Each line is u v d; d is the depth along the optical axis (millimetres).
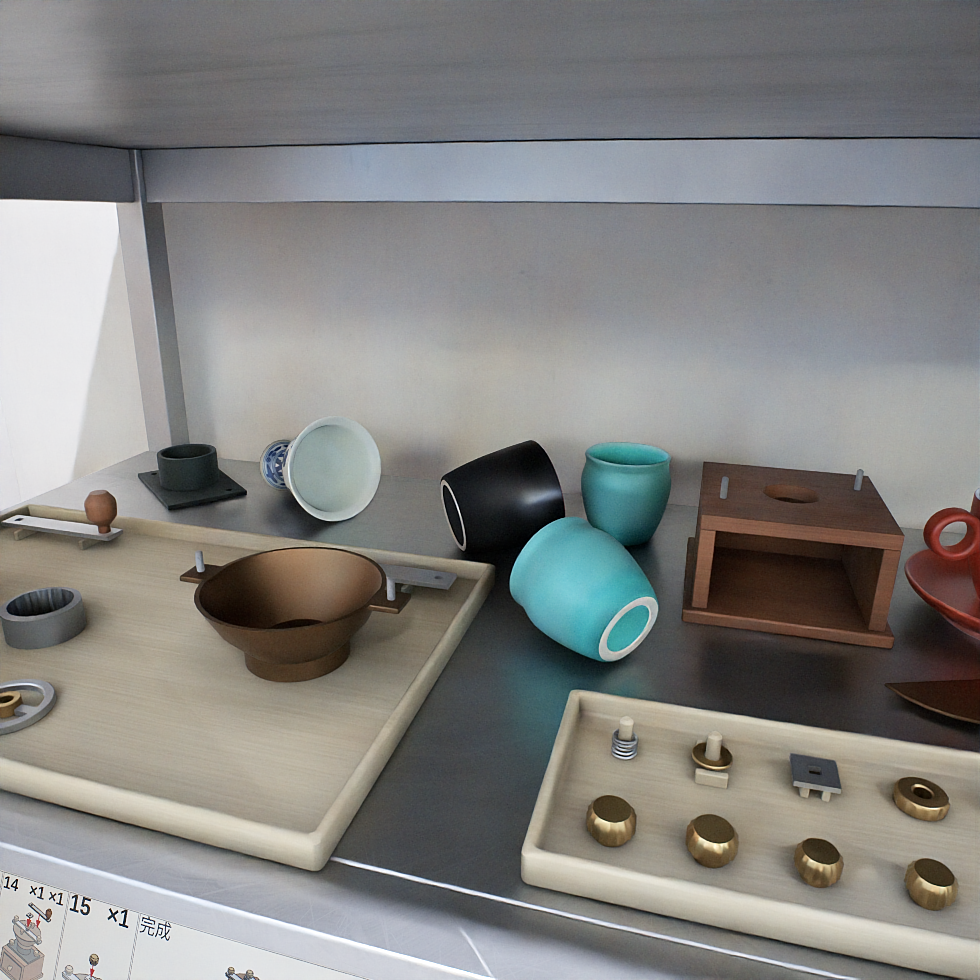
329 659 473
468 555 658
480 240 816
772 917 300
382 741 395
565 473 874
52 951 595
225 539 659
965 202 640
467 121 589
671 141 687
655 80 408
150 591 577
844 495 568
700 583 544
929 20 275
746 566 618
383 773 397
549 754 413
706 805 370
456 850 349
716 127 603
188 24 296
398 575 581
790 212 728
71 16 283
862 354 750
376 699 450
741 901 303
